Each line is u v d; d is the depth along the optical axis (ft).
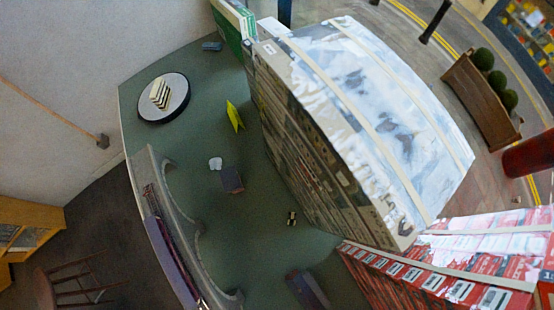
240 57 2.462
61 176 3.056
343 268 1.629
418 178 0.501
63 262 3.188
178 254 1.200
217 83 2.461
